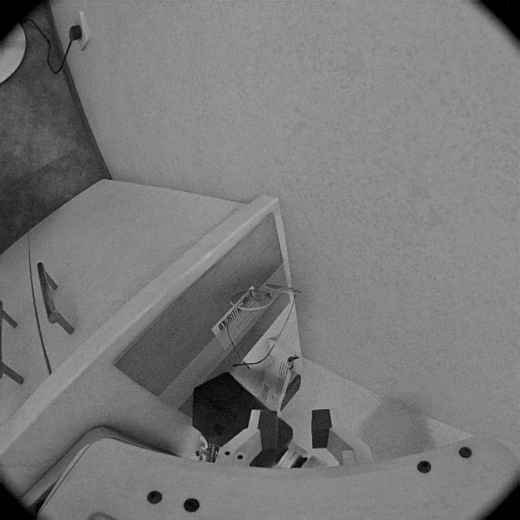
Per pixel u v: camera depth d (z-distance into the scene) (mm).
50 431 139
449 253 235
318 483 68
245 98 282
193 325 250
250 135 320
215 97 308
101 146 703
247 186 391
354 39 162
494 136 136
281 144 299
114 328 192
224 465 81
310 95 231
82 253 356
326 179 292
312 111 243
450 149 173
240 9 193
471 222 197
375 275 333
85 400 168
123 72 385
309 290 459
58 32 422
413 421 460
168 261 284
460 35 104
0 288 351
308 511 57
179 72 310
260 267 313
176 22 244
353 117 219
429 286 279
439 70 135
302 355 671
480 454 57
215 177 428
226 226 277
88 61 431
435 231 234
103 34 334
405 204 242
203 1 203
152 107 406
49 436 139
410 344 364
